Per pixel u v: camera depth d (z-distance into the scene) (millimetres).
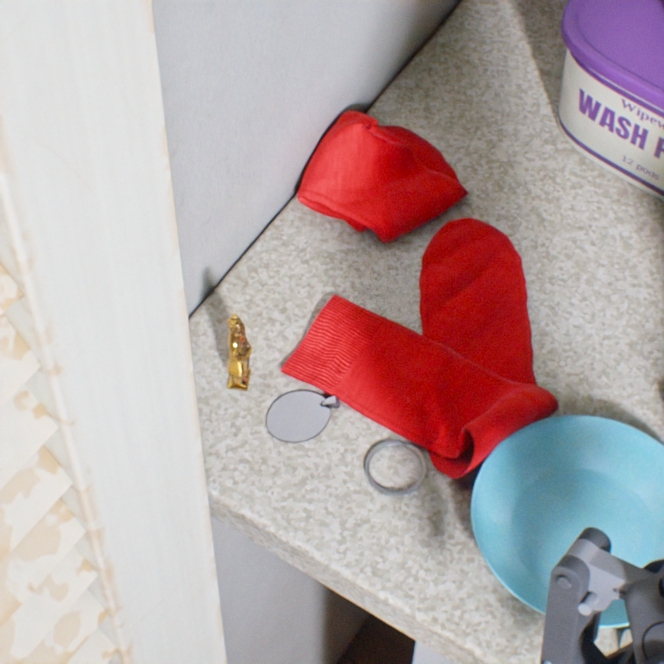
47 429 416
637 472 780
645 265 867
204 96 736
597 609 536
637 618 517
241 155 808
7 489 430
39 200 345
